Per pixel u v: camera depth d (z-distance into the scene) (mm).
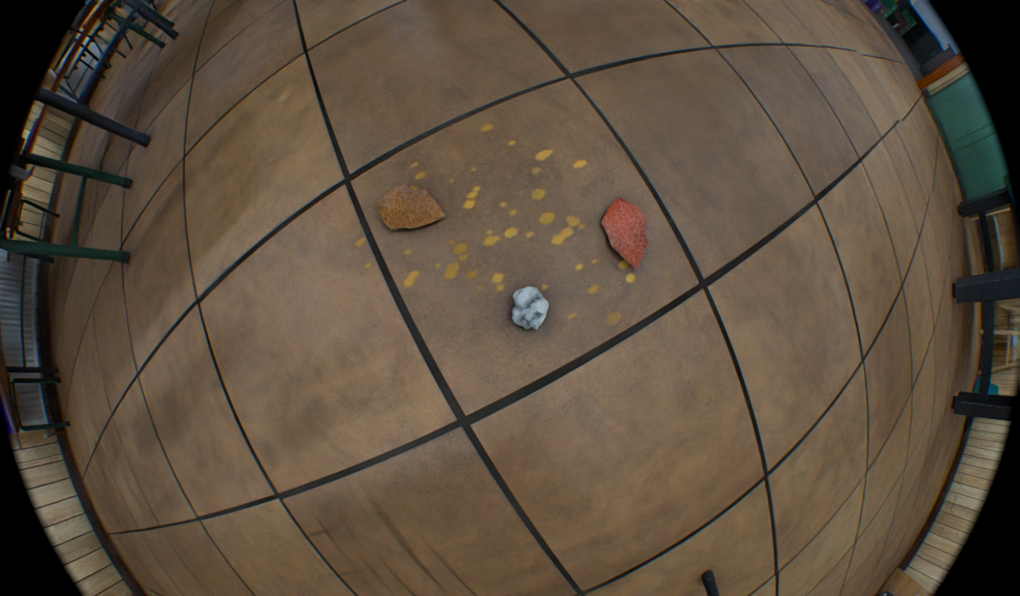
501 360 320
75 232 167
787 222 330
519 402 317
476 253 325
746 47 349
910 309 321
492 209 328
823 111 345
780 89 344
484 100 337
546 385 319
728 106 338
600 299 323
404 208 323
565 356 320
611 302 323
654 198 330
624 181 330
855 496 298
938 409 299
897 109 366
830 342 319
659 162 332
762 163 333
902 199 337
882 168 340
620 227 323
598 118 334
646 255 326
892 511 283
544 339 321
